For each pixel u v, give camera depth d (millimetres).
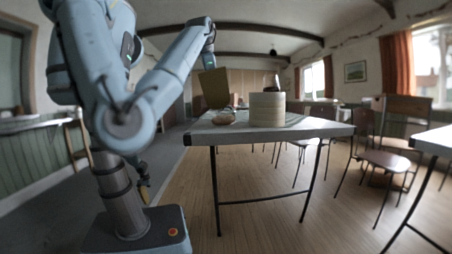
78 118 1127
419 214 410
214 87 457
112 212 387
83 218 619
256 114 501
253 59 6118
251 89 6608
